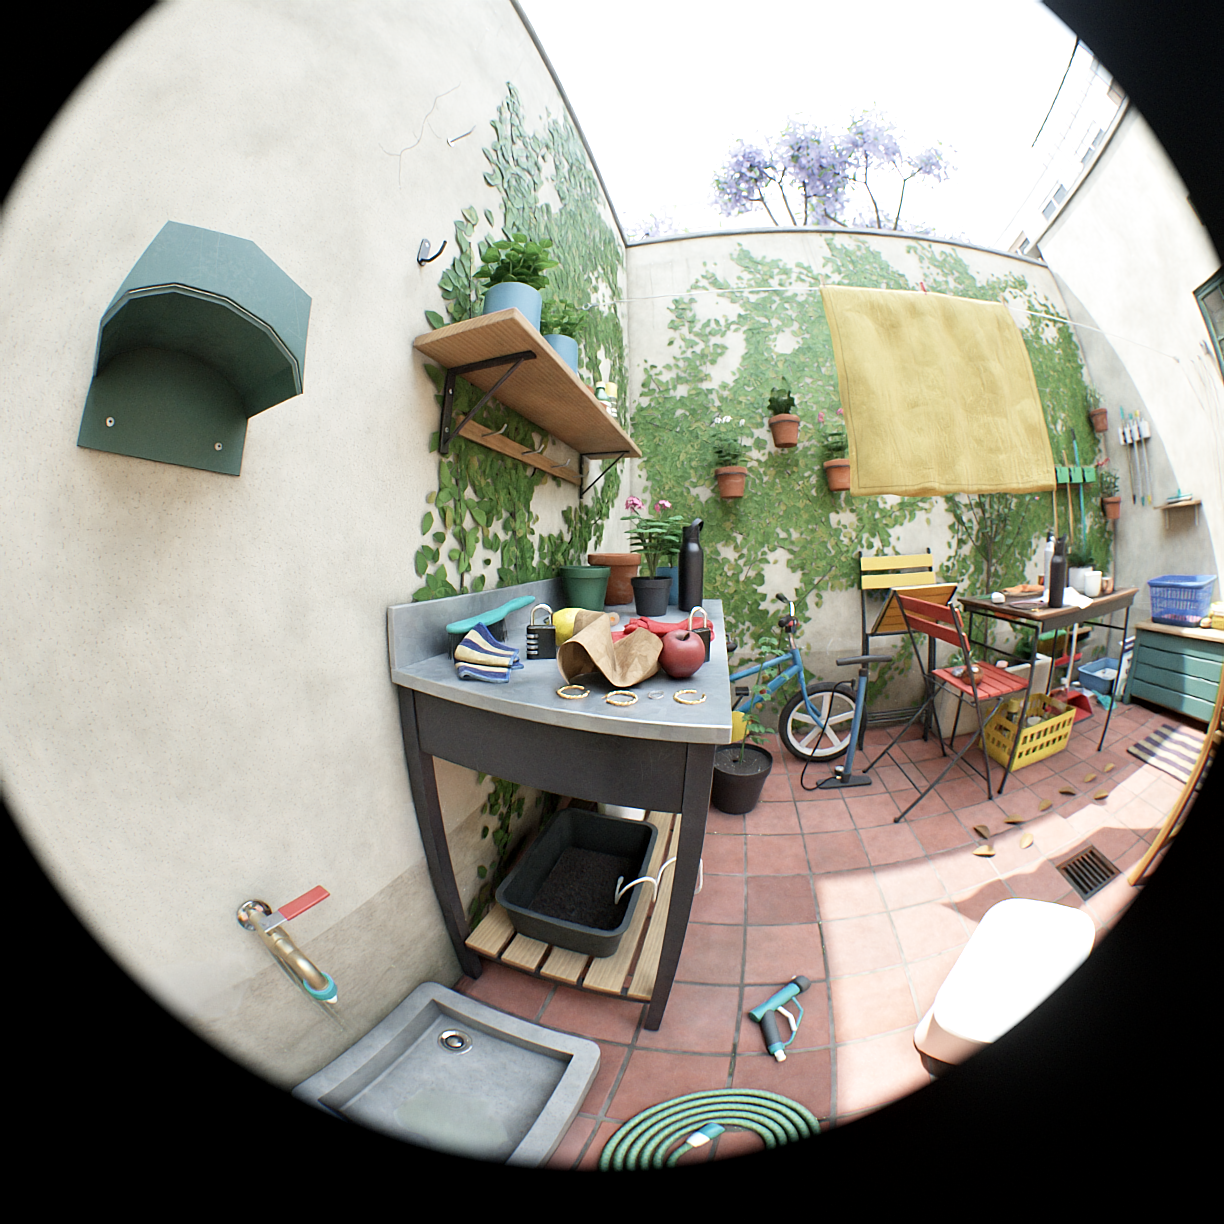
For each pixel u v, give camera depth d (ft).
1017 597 3.100
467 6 1.343
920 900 1.300
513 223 2.628
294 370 0.782
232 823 0.600
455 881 1.440
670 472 6.333
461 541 2.128
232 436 0.873
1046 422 4.023
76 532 0.355
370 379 1.481
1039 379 4.085
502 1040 0.665
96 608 0.393
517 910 1.391
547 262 1.927
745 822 3.214
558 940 1.339
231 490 0.884
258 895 0.526
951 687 3.820
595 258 4.875
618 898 1.627
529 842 2.516
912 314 2.870
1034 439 2.315
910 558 4.779
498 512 2.517
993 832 1.548
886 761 3.708
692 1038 0.721
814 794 3.465
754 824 3.149
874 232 5.394
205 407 0.766
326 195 1.049
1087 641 3.147
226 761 0.684
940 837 1.928
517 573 2.724
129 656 0.469
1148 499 2.013
